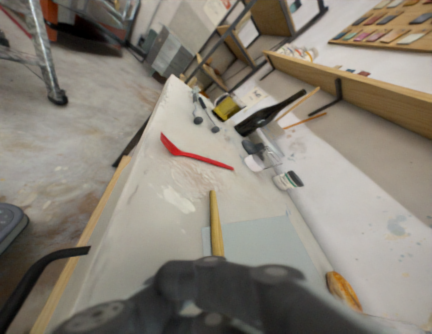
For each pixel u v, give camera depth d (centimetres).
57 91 81.2
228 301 5.4
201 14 202.6
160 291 6.8
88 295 7.6
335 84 51.6
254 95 106.9
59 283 39.0
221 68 160.3
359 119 50.4
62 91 85.3
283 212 37.4
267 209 31.3
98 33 151.5
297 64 68.2
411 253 31.3
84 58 134.7
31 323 42.4
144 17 199.7
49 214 58.3
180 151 21.2
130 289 8.8
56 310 13.0
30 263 48.4
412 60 47.3
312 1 110.1
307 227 44.5
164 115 25.1
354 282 34.9
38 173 63.5
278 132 60.6
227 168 28.8
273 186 46.2
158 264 10.7
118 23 157.8
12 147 62.8
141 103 155.2
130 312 5.1
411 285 29.6
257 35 151.6
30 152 66.0
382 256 33.8
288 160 62.7
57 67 106.4
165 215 13.5
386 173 39.6
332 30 80.2
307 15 106.0
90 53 146.3
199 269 7.1
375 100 42.4
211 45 157.0
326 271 33.1
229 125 56.1
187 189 17.7
